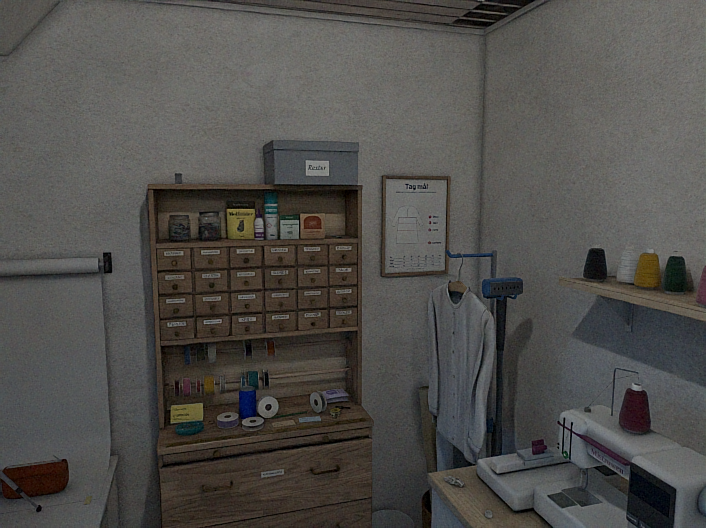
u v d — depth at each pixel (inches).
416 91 91.13
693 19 55.11
